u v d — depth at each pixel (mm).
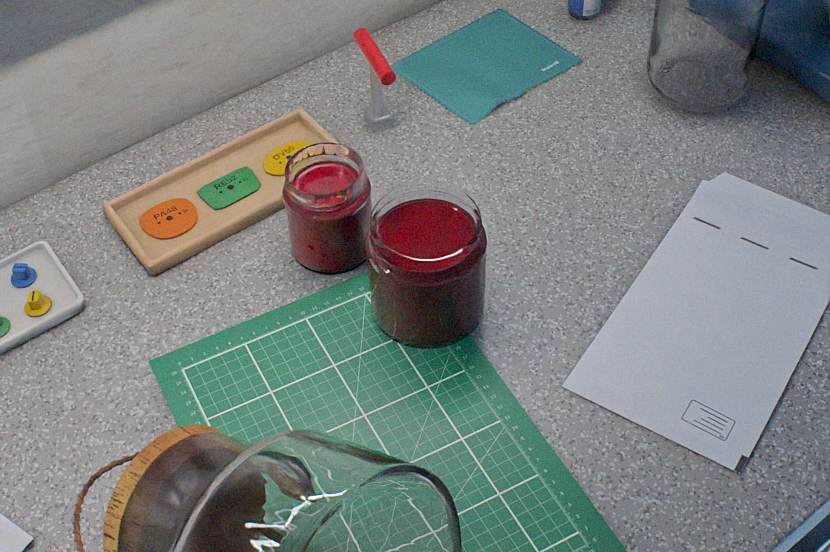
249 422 759
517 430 748
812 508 701
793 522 695
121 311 835
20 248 884
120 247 882
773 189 907
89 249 881
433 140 959
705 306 816
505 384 775
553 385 778
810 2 1035
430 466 731
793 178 916
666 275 841
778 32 1001
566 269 852
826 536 935
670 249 861
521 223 887
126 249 880
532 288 840
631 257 859
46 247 868
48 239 890
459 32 1066
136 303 840
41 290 847
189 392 777
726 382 768
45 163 922
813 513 701
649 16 1080
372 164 940
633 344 795
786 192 904
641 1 1098
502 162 937
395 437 747
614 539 689
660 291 829
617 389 769
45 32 845
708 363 780
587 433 749
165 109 971
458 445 742
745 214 887
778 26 1007
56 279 854
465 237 769
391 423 755
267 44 1000
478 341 807
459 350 797
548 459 732
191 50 949
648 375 775
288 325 817
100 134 941
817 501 705
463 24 1076
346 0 1028
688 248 860
